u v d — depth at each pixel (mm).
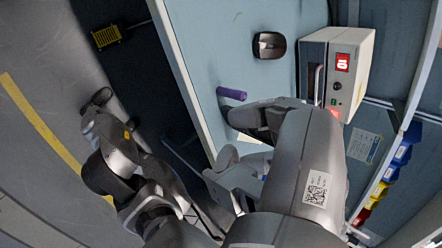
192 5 237
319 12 490
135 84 916
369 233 1069
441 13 247
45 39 559
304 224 53
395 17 433
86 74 731
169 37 238
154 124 1077
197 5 242
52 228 792
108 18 703
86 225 945
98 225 1005
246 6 302
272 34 332
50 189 750
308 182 69
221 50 303
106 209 1018
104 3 663
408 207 734
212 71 306
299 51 457
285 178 75
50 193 753
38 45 547
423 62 353
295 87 526
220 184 112
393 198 793
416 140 480
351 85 398
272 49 344
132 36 812
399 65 507
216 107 342
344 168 75
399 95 559
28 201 676
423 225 571
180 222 277
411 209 720
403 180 703
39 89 607
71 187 830
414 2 364
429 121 503
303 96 523
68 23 598
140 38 843
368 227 1054
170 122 1149
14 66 507
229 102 360
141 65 900
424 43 385
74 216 878
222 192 114
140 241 1295
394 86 559
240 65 345
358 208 817
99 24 688
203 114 327
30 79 568
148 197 325
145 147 1085
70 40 631
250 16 317
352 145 861
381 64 558
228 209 120
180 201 476
